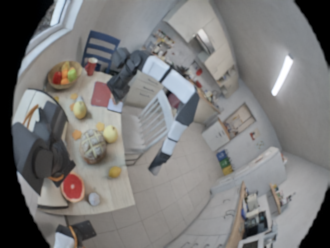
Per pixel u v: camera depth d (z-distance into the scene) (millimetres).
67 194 127
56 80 193
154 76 285
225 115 3468
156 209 1005
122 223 634
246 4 357
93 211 200
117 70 1426
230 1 520
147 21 953
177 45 1496
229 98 3365
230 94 3177
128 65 254
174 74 280
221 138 3003
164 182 1344
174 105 1939
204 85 2771
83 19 246
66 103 283
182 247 566
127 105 1605
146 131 1643
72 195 143
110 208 263
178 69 1683
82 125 338
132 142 842
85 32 444
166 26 1122
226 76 2436
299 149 667
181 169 1749
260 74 1402
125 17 754
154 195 1114
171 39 1328
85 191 221
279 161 944
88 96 425
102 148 332
